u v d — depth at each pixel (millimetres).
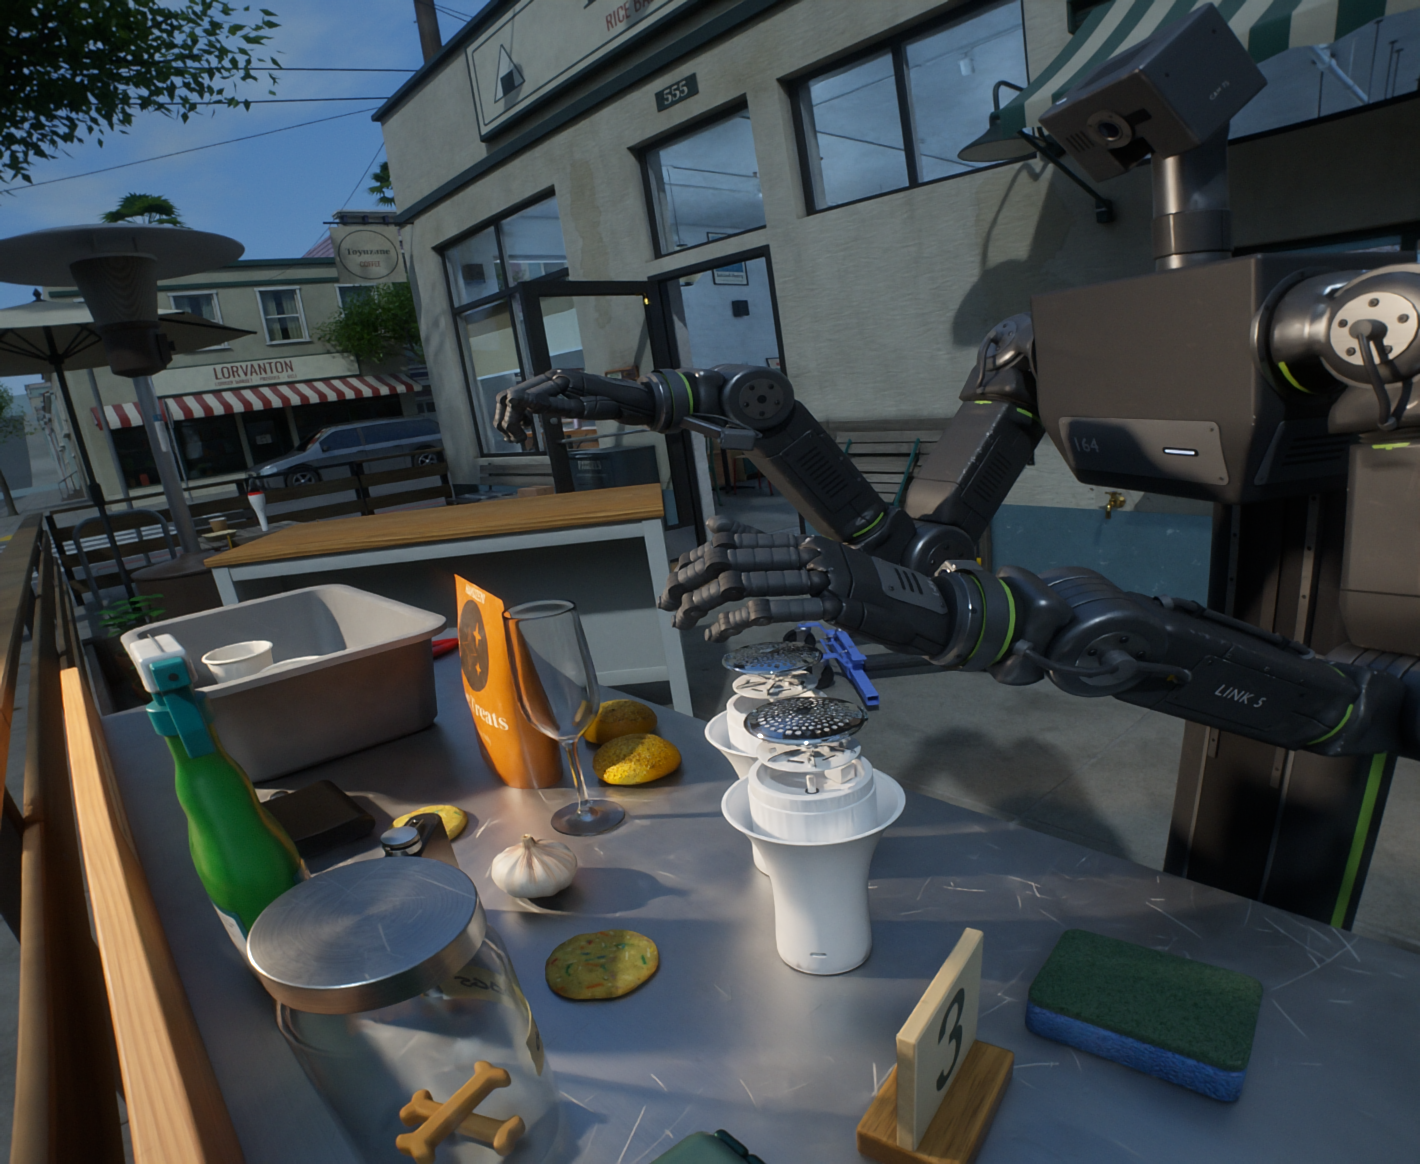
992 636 388
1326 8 1538
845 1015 392
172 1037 315
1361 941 385
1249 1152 285
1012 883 486
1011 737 2244
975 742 2244
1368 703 443
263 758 734
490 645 658
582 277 5198
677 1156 192
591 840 599
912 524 795
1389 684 449
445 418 7403
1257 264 505
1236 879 868
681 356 4999
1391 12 1472
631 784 676
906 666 2737
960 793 1976
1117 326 650
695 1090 353
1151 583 3110
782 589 375
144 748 864
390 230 6597
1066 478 3247
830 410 4070
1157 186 614
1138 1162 287
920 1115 284
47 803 927
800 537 402
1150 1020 327
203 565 2497
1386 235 2232
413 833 449
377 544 2105
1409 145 2041
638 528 2123
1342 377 485
